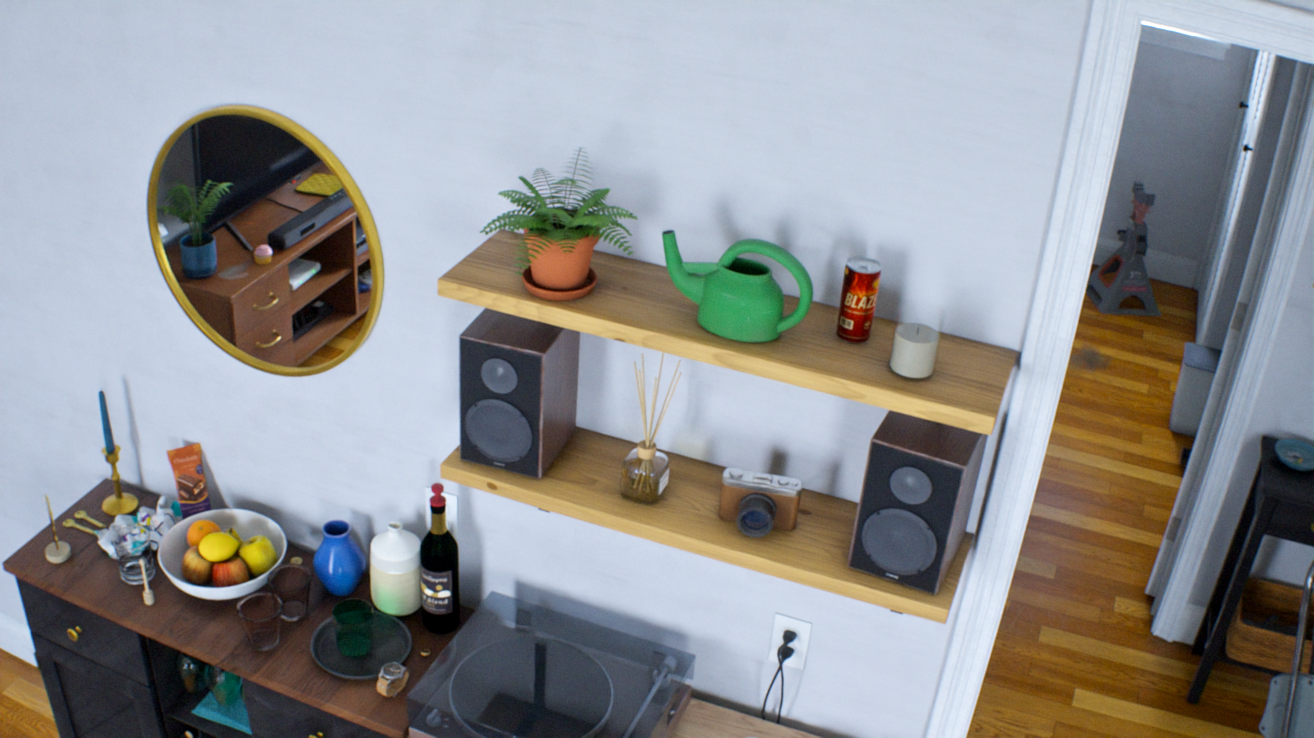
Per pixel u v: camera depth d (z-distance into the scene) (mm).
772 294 1989
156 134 2501
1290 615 3798
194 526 2717
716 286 2000
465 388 2237
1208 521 3792
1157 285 6268
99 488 2967
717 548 2168
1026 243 1977
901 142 1978
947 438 2025
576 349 2323
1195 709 3752
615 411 2395
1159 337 5798
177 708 2799
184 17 2350
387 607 2656
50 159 2643
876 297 2015
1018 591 4205
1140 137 6057
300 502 2809
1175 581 3935
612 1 2042
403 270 2426
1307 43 1670
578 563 2593
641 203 2186
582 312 2064
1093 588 4236
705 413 2327
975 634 2315
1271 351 3491
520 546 2628
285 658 2553
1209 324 5065
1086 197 1894
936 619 2075
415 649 2612
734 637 2535
